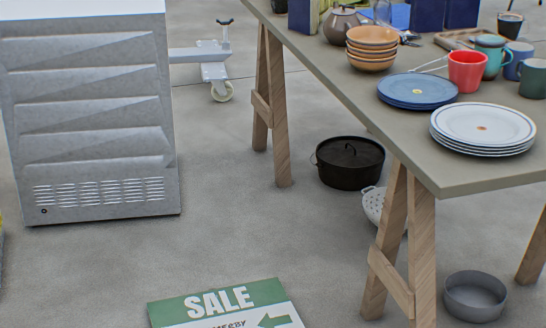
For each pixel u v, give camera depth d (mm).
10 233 2835
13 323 2383
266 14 2745
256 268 2632
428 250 1960
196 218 2920
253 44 4685
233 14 5234
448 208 2973
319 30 2581
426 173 1693
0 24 2455
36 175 2741
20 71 2543
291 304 2414
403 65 2284
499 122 1856
